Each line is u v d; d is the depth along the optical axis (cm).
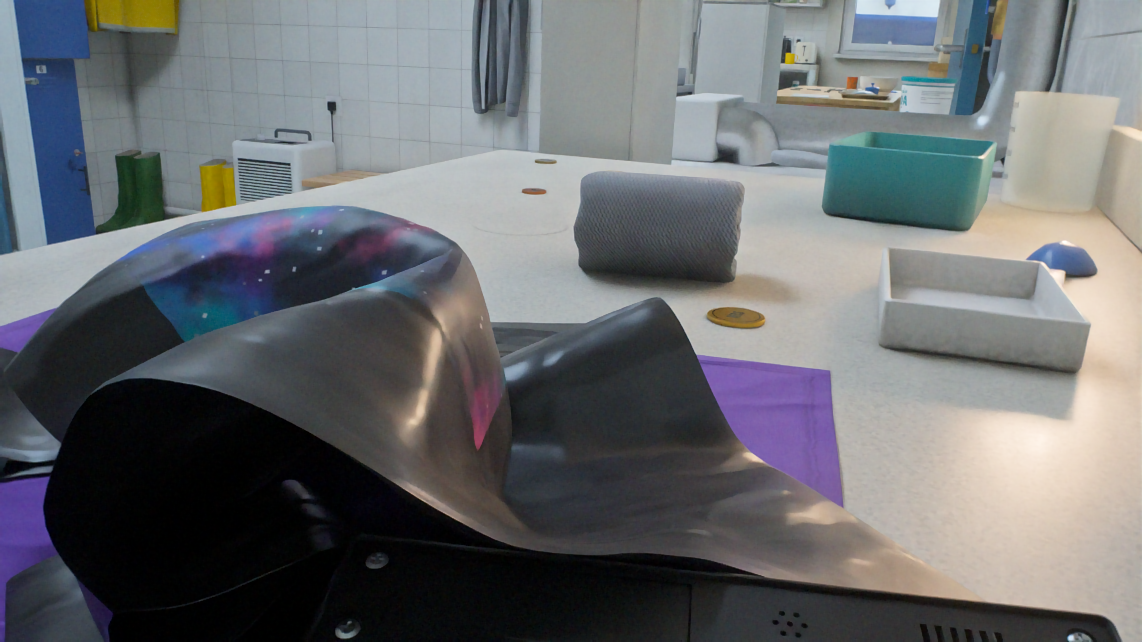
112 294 22.6
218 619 17.0
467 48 348.3
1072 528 23.8
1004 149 129.5
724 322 40.1
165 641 16.5
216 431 18.1
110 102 415.0
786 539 20.6
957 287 46.6
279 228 23.8
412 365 15.9
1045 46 123.3
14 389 21.5
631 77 99.5
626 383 27.4
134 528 19.0
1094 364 36.8
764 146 132.8
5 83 221.9
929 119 132.8
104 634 14.5
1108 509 24.9
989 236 62.4
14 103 224.9
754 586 15.4
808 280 48.6
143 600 15.1
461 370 18.0
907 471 26.8
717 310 41.7
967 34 198.7
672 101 113.7
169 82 413.6
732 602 15.1
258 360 13.6
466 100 354.5
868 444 28.5
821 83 806.6
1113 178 71.3
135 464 16.5
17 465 24.8
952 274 46.6
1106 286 49.7
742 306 43.3
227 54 395.8
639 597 15.2
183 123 416.8
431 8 349.8
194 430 17.4
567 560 15.9
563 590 15.4
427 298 17.7
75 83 347.7
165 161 427.8
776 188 80.2
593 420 27.0
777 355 36.5
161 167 429.9
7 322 37.1
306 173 361.0
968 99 201.4
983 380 34.5
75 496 14.6
